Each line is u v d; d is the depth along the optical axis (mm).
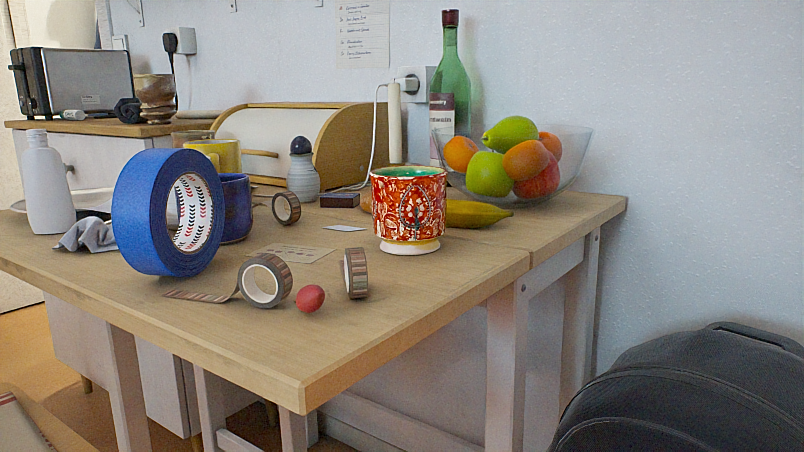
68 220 730
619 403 635
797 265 780
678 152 842
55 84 1448
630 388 642
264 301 461
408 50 1098
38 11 2498
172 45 1472
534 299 1045
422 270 552
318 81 1263
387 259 589
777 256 793
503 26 969
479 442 1199
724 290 844
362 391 1396
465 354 1172
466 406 1200
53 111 1454
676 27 809
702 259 853
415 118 1123
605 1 860
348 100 1221
